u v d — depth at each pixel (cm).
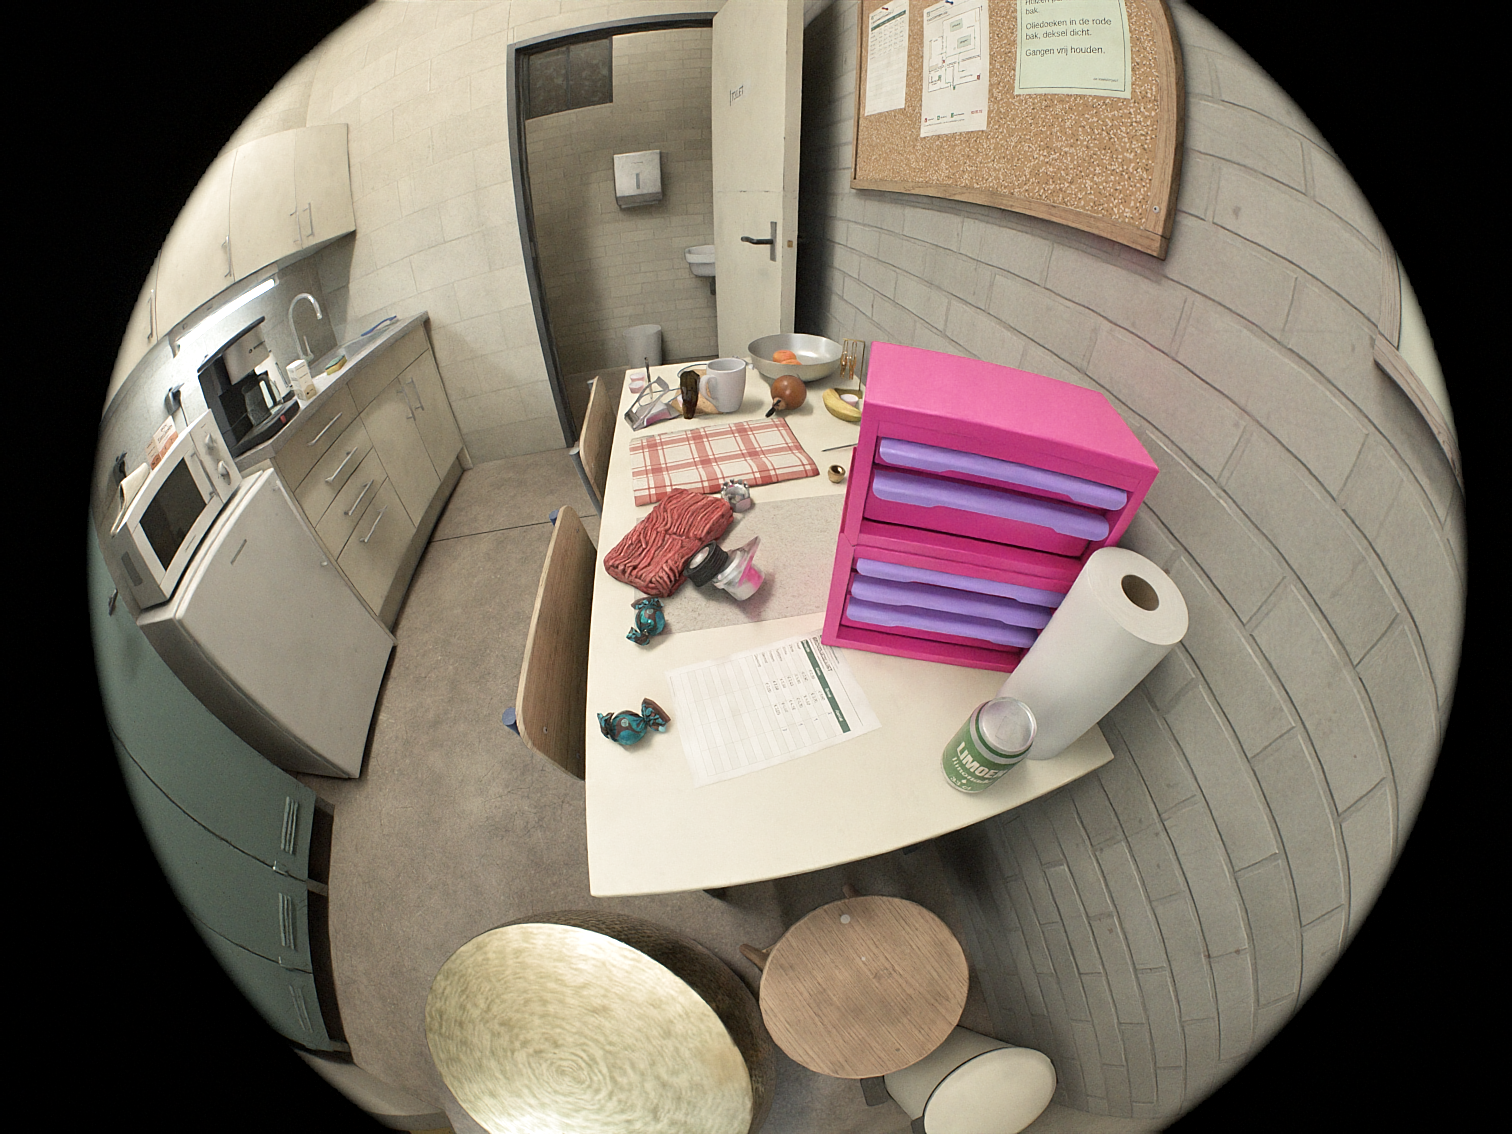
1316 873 11.4
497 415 202.4
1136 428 37.9
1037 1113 24.9
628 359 304.0
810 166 115.0
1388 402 8.4
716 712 48.7
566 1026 41.1
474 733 114.8
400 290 141.5
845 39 65.3
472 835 92.9
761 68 79.8
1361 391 11.2
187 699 36.8
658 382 92.4
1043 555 40.7
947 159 52.6
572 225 226.4
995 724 36.0
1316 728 17.3
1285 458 20.9
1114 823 42.6
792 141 86.4
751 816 40.6
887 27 47.5
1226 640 29.0
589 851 36.9
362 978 50.0
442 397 180.5
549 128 174.0
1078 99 25.2
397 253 128.7
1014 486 37.0
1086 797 48.6
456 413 194.3
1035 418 33.0
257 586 66.0
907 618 48.8
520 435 213.9
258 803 52.4
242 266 49.4
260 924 28.8
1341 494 15.5
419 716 115.8
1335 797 12.9
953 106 45.1
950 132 48.8
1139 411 37.0
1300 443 19.1
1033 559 40.3
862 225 92.1
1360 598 14.0
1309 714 18.5
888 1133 41.1
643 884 35.1
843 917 53.5
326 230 89.3
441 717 116.8
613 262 251.9
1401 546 9.2
